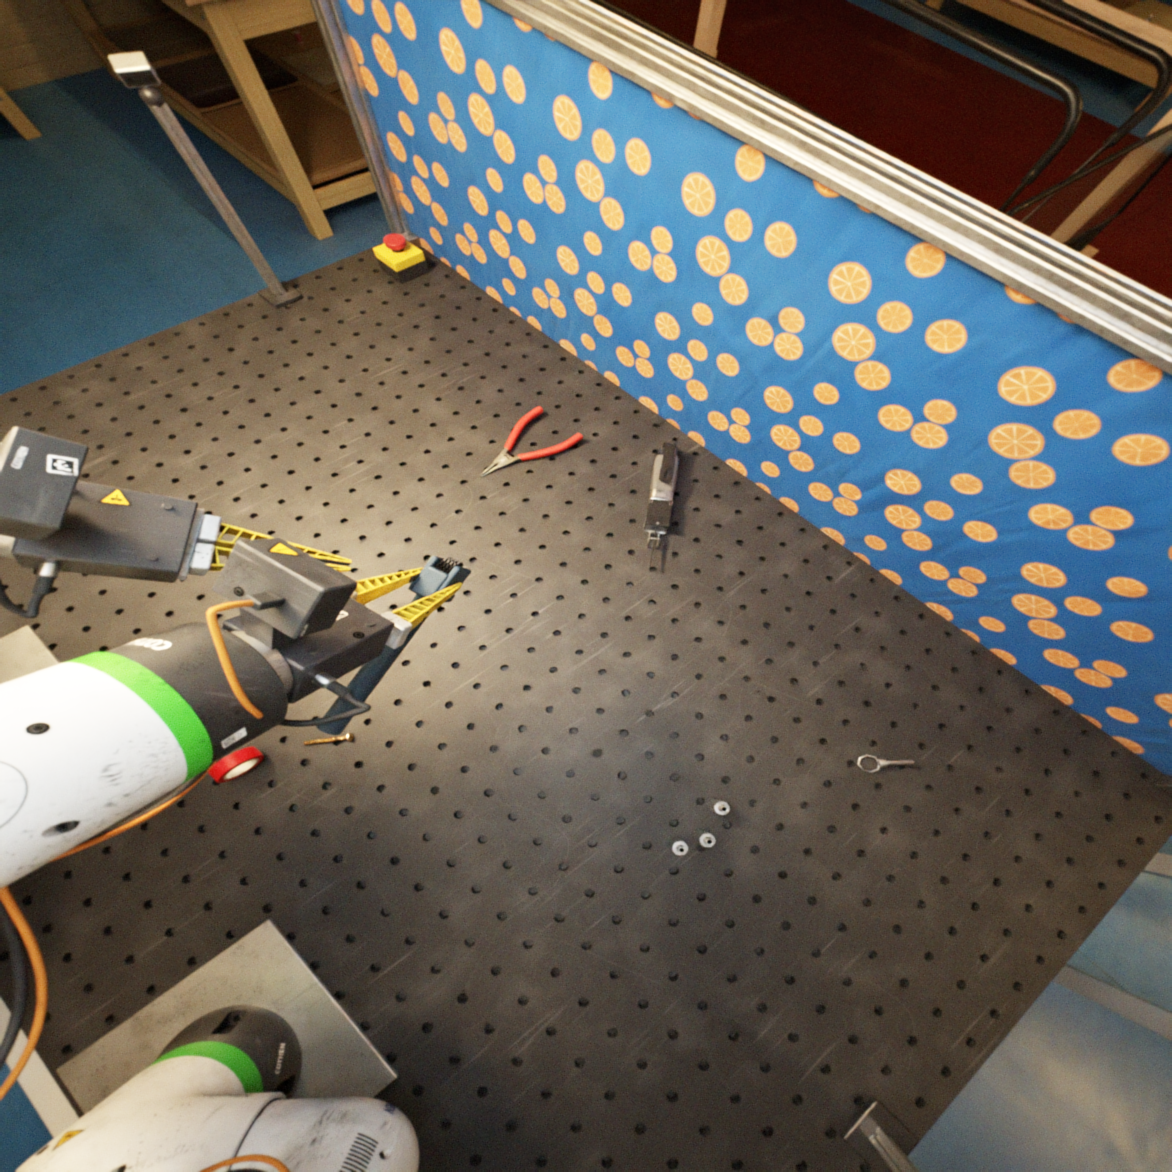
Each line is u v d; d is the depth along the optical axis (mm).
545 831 771
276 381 1052
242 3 1648
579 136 709
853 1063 685
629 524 968
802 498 951
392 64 848
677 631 895
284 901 723
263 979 683
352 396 1047
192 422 1007
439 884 739
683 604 914
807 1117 663
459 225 1052
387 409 1039
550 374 1091
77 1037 659
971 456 664
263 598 323
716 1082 672
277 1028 652
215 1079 556
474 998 693
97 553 390
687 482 1008
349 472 982
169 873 729
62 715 267
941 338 583
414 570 545
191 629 345
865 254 572
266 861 740
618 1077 669
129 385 1032
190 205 2394
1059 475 606
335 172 2228
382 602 890
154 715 291
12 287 2163
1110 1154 1290
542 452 997
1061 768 839
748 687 865
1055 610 751
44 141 2512
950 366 599
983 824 802
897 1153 614
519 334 1128
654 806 790
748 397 855
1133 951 1456
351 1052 659
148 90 770
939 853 784
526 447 1021
